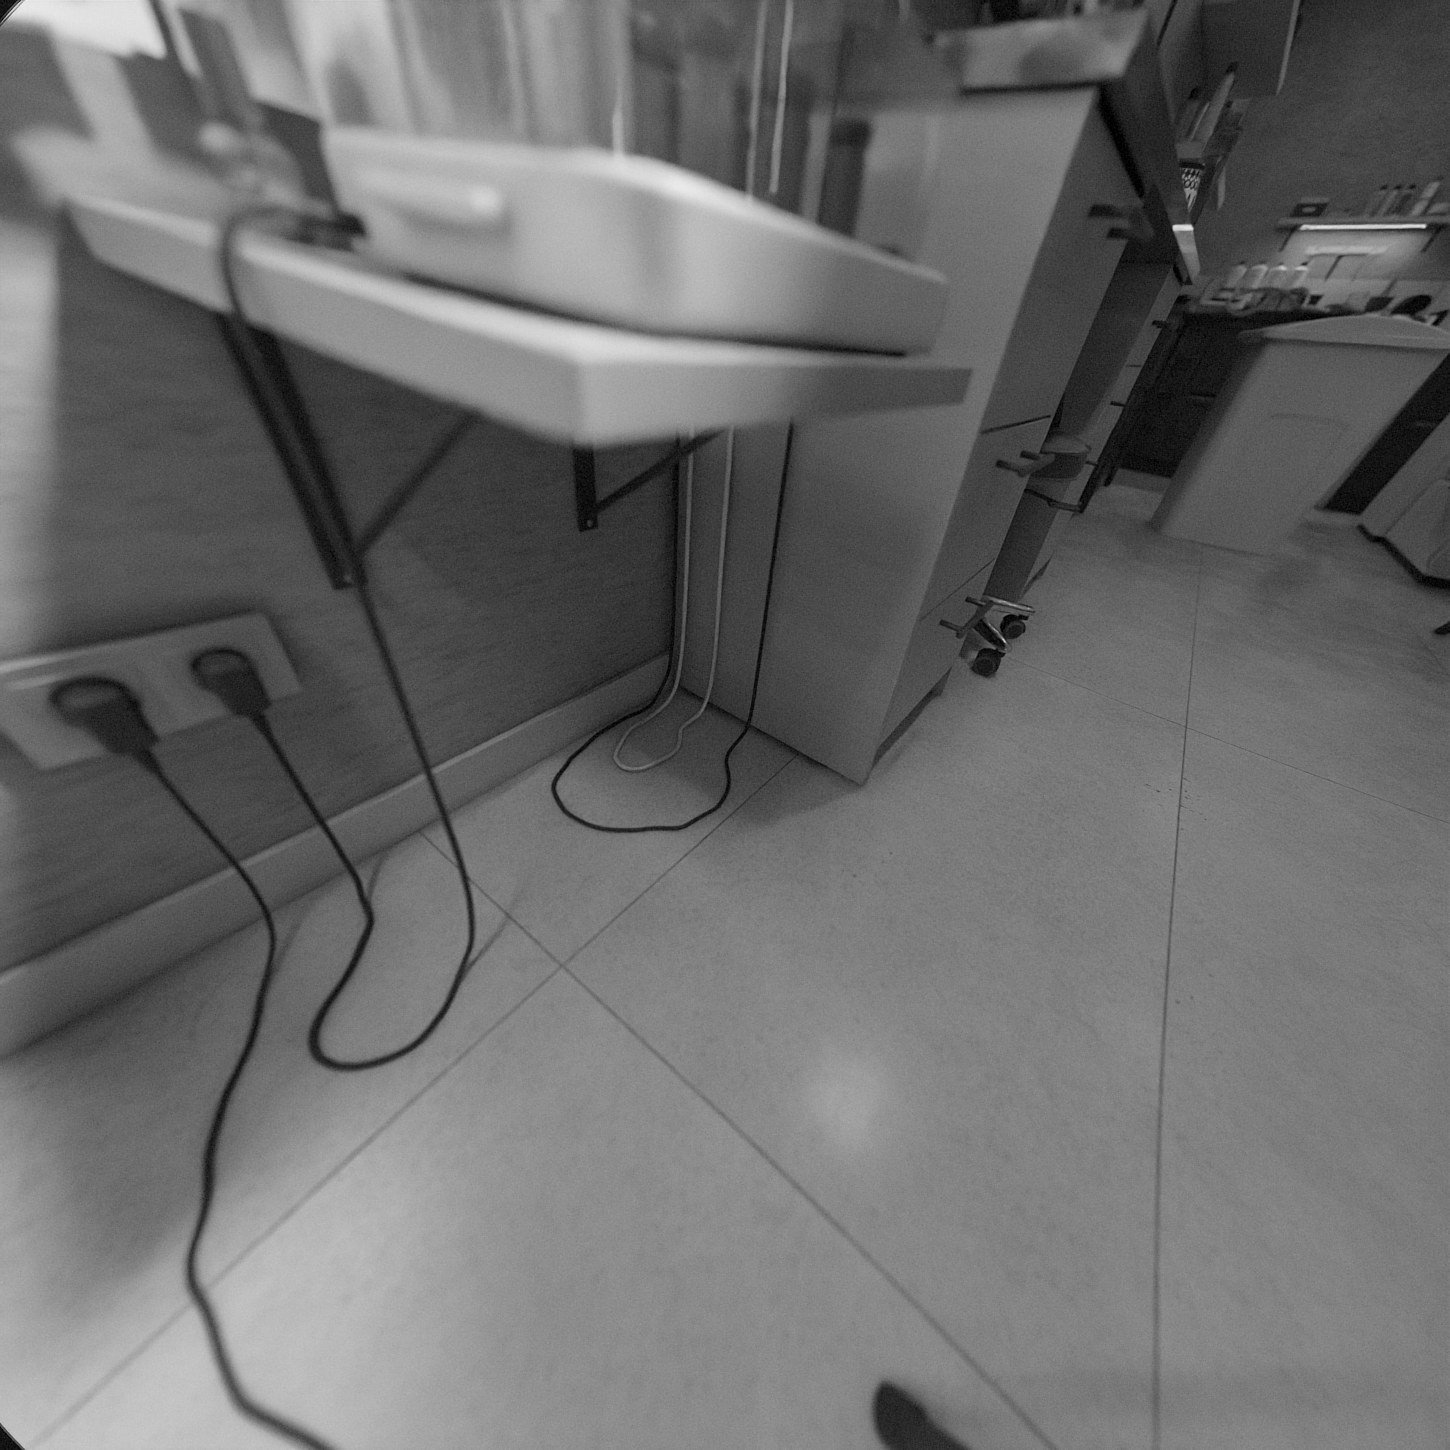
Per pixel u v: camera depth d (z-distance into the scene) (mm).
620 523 798
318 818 585
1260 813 994
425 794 713
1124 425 2425
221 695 468
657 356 199
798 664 862
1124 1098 581
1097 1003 660
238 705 477
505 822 761
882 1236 468
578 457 687
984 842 849
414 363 223
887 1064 575
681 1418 386
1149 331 1298
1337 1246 515
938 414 590
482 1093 510
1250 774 1089
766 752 954
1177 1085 599
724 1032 579
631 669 961
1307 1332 468
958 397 461
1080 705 1221
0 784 431
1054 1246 480
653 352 198
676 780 871
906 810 884
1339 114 3289
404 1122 488
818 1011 609
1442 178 3162
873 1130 526
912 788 928
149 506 424
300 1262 422
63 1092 487
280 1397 378
